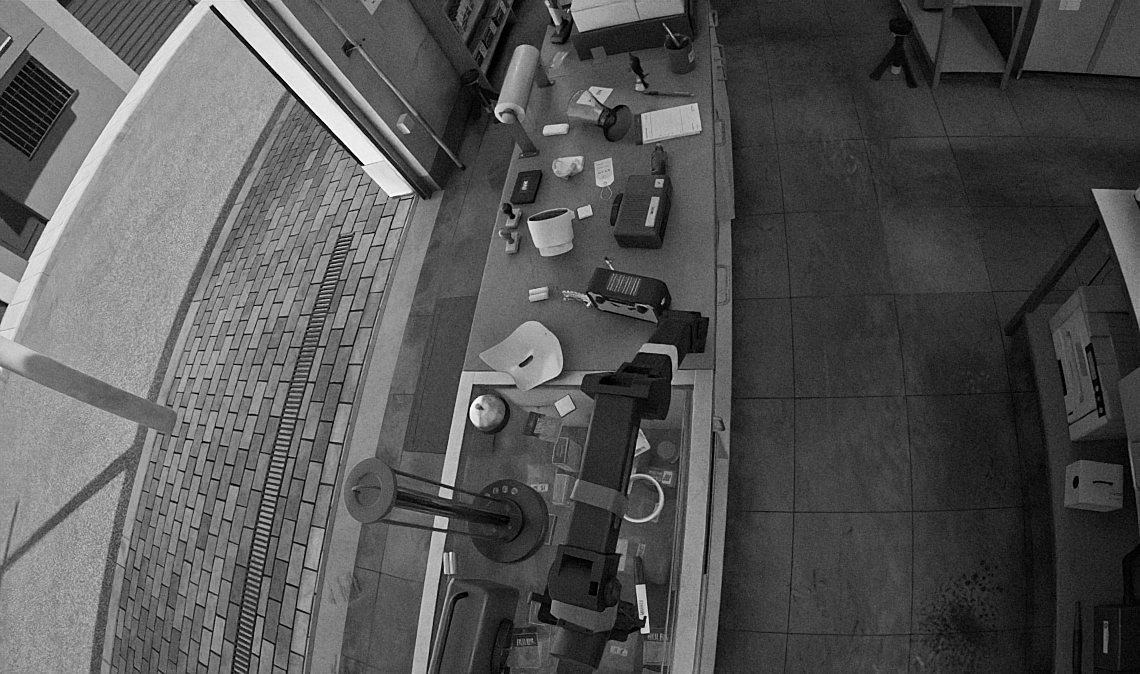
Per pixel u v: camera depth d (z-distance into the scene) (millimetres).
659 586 1248
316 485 2343
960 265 1781
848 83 2294
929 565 1436
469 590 832
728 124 2137
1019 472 1435
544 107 1472
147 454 2949
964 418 1575
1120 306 1118
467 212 2728
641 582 864
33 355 2062
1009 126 1918
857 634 1430
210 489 2591
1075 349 1224
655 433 1416
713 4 2695
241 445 2632
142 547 2632
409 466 2214
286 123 4046
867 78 2272
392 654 1883
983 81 2051
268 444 2560
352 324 2685
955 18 2111
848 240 1980
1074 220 1662
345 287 2825
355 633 1968
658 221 1099
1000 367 1589
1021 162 1838
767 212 2151
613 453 609
